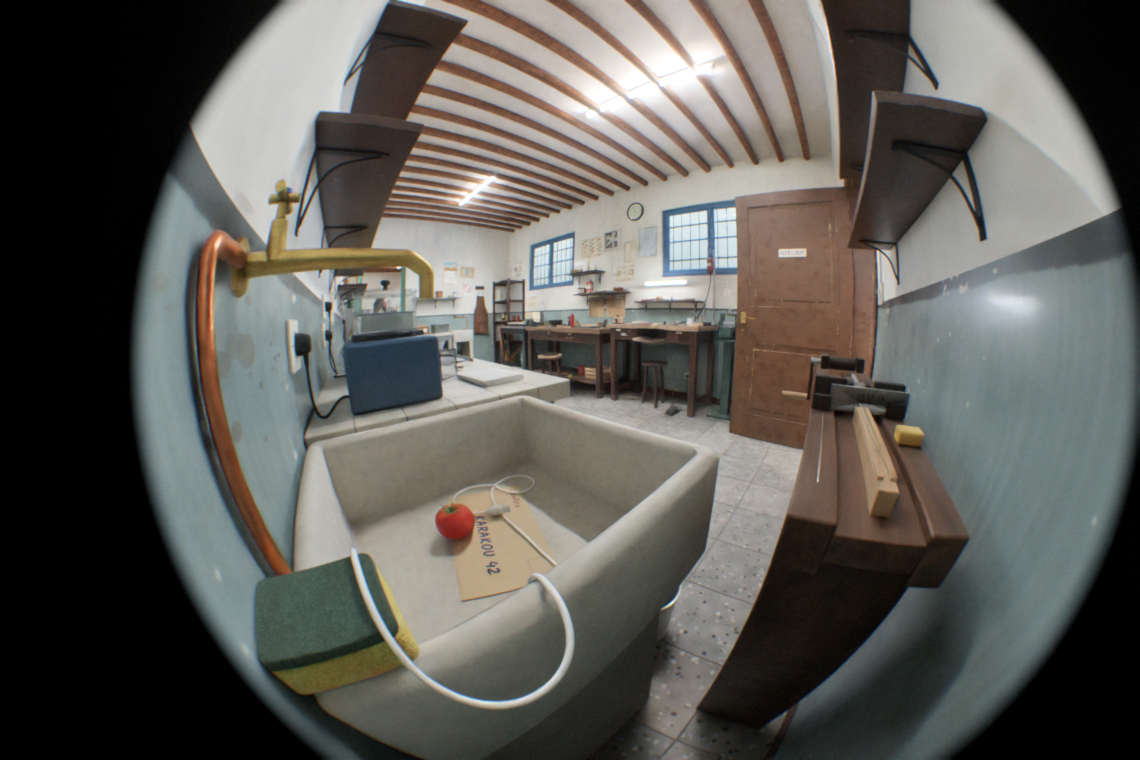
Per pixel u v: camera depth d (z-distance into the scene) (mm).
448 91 1255
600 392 3559
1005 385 143
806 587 257
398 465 341
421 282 223
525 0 649
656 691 471
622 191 3730
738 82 1445
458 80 1199
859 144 502
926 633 119
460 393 553
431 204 3389
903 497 211
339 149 225
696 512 292
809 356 1976
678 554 269
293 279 237
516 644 101
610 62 1322
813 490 247
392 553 242
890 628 207
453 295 4572
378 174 359
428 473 385
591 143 2491
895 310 666
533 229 4976
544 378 723
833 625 228
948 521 138
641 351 3880
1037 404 83
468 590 227
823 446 343
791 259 1967
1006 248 124
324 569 66
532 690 104
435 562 256
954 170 193
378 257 180
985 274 181
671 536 245
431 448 392
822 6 143
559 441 485
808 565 205
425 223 3954
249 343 95
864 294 1676
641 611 217
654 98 1762
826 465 292
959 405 255
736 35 966
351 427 312
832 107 1244
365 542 239
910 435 297
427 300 4271
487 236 5058
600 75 1404
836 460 301
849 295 1715
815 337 1927
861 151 530
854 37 176
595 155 2657
